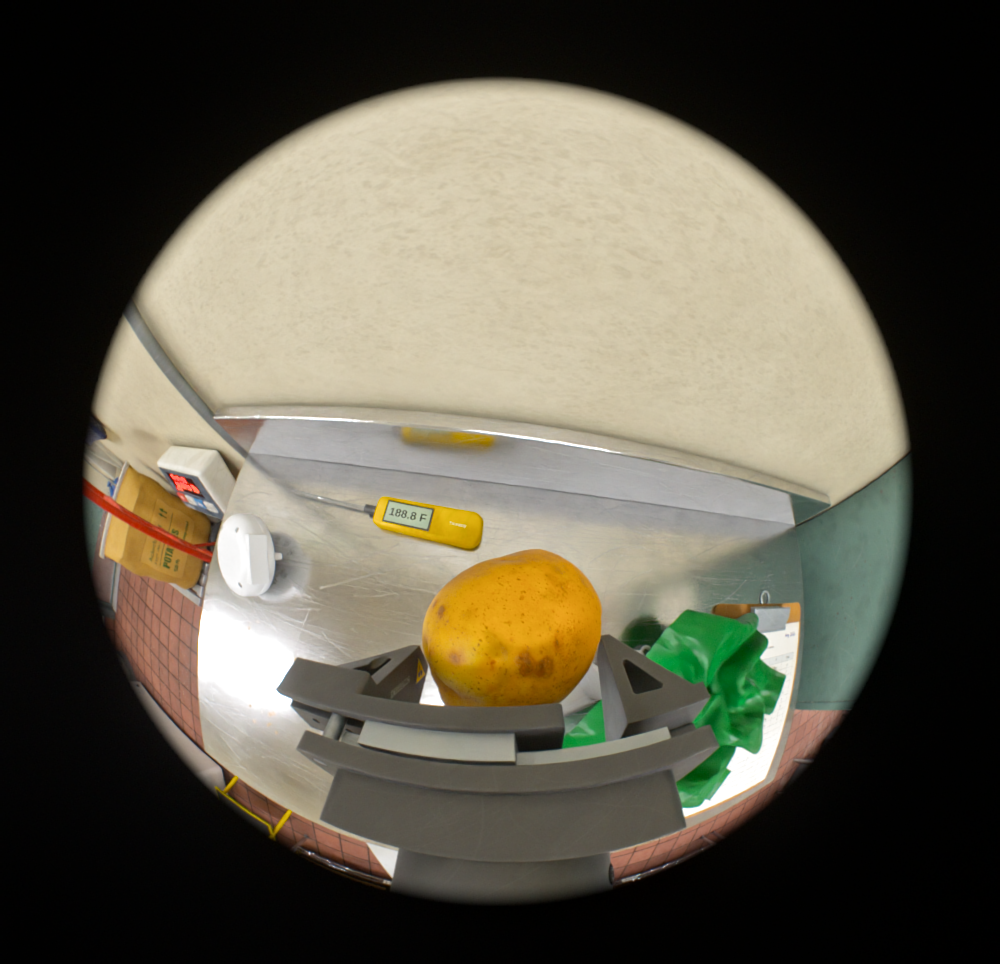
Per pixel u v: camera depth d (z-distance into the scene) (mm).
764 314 101
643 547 295
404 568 273
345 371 207
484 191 84
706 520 313
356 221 94
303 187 64
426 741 51
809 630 266
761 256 70
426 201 89
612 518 308
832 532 266
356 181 71
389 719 55
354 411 240
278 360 190
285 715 189
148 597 815
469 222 101
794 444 191
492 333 169
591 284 127
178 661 721
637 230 90
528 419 246
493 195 86
